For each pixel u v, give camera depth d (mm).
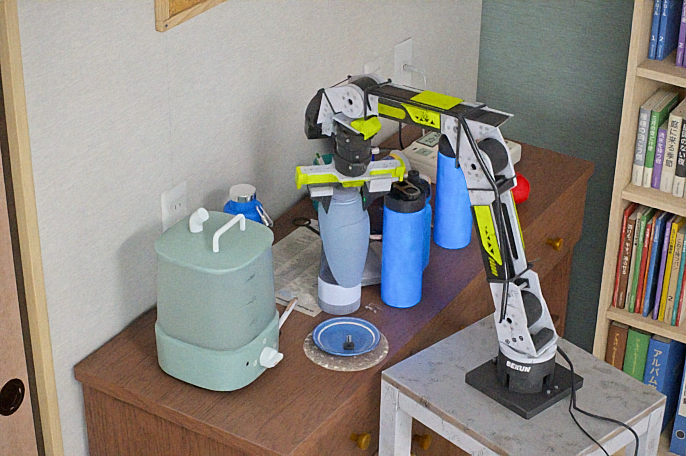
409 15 3169
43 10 2122
